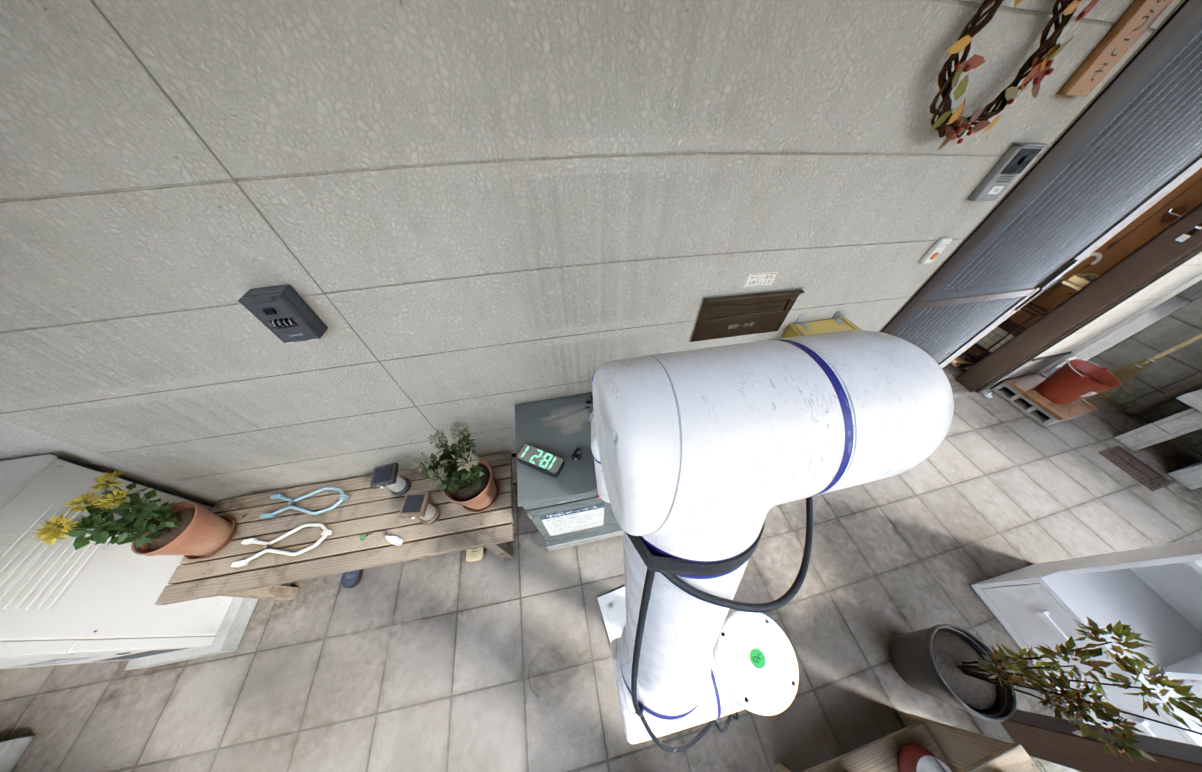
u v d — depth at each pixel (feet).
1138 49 1.913
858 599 4.261
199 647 3.578
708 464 0.520
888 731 3.352
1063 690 2.369
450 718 3.441
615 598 4.268
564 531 3.981
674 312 3.040
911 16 1.595
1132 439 5.901
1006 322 7.350
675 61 1.579
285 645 3.843
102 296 1.834
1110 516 5.003
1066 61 1.902
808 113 1.888
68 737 3.175
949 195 2.575
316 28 1.245
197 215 1.642
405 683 3.638
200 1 1.123
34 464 2.550
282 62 1.296
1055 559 4.557
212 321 2.122
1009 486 5.410
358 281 2.146
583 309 2.784
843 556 4.653
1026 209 3.103
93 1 1.065
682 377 0.569
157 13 1.118
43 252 1.596
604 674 3.738
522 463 3.112
